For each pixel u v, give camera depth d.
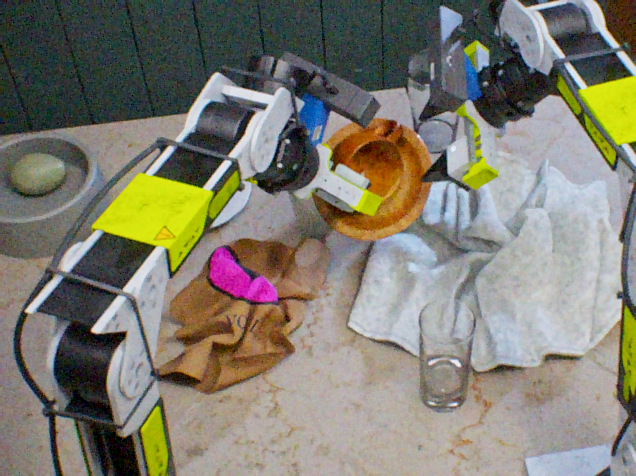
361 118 1.014
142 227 0.798
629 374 0.951
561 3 1.032
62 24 1.724
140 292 0.751
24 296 1.336
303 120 1.052
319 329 1.299
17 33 1.716
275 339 1.257
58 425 1.204
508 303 1.305
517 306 1.316
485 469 1.164
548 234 1.318
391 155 1.176
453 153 1.074
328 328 1.301
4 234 1.351
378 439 1.191
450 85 1.000
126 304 0.743
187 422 1.207
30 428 1.201
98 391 0.766
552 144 1.534
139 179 0.844
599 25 0.968
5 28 1.704
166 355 1.272
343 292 1.340
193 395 1.232
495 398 1.229
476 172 1.046
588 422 1.206
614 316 1.290
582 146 1.531
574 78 0.914
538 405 1.222
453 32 1.041
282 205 1.448
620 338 0.951
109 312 0.728
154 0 1.726
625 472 1.018
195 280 1.292
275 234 1.410
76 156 1.453
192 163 0.870
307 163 1.028
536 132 1.552
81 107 1.858
